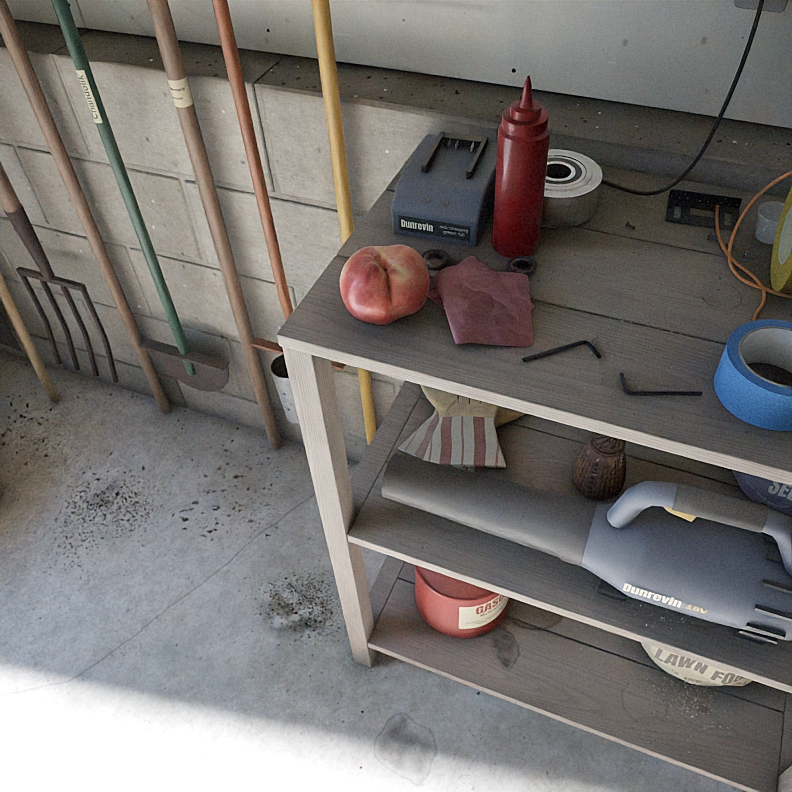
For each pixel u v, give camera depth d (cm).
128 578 163.9
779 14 90.2
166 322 172.4
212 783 135.0
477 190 87.8
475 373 76.6
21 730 142.7
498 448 117.2
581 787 131.7
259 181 120.5
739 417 70.8
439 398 123.3
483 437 118.3
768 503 107.2
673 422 71.1
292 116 117.3
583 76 105.1
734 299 82.3
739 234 90.0
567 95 108.6
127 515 175.1
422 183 89.4
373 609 143.6
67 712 144.7
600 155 101.9
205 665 150.0
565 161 93.5
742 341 71.1
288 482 179.4
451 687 144.8
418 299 78.2
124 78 125.1
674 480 114.6
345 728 140.5
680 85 100.8
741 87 97.9
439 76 114.5
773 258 84.5
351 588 123.9
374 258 77.7
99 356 195.7
